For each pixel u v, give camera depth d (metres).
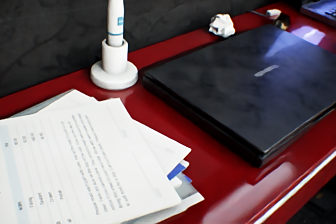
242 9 1.006
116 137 0.516
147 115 0.607
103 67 0.656
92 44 0.720
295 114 0.586
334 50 0.853
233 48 0.737
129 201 0.434
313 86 0.656
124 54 0.641
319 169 0.578
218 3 0.922
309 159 0.561
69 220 0.406
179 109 0.612
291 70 0.692
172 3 0.812
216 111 0.573
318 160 0.561
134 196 0.440
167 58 0.752
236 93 0.616
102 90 0.648
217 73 0.659
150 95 0.650
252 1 1.019
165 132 0.579
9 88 0.644
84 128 0.524
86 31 0.695
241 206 0.481
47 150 0.485
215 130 0.568
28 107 0.595
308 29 0.929
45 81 0.689
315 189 0.654
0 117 0.570
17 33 0.602
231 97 0.606
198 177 0.513
